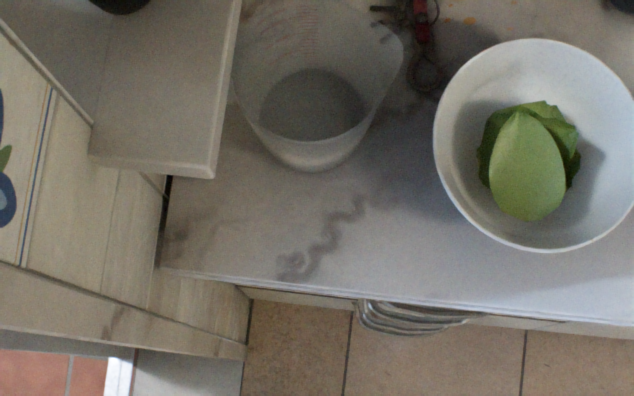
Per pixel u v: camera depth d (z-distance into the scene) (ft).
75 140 1.602
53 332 1.527
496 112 2.351
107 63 1.721
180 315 2.937
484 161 2.335
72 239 1.654
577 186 2.399
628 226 2.422
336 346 5.283
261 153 2.468
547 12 2.545
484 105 2.429
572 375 5.238
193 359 5.272
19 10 1.745
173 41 1.728
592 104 2.391
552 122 2.306
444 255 2.410
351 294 2.486
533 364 5.253
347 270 2.404
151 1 1.745
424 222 2.428
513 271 2.400
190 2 1.744
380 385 5.237
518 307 2.382
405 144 2.470
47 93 1.421
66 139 1.548
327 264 2.408
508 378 5.239
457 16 2.543
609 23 2.538
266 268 2.407
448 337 5.289
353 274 2.402
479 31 2.534
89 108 1.703
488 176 2.341
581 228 2.295
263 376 5.252
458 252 2.412
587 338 5.279
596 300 2.383
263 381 5.246
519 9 2.547
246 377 5.251
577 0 2.552
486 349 5.273
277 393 5.232
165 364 5.267
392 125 2.481
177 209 2.439
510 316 4.137
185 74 1.715
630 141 2.297
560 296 2.386
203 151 1.685
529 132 2.276
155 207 2.366
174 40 1.728
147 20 1.737
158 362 5.269
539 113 2.404
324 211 2.435
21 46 1.274
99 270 1.874
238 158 2.465
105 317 1.881
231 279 2.479
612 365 5.246
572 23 2.538
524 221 2.370
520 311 2.435
